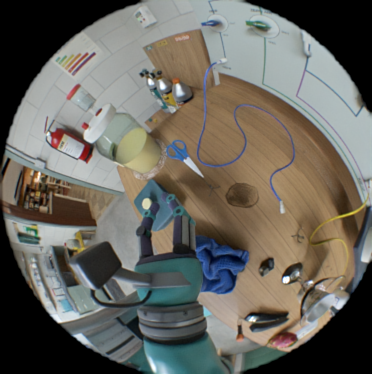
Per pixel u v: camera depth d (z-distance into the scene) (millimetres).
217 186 251
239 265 173
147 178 305
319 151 186
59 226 825
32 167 267
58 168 550
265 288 162
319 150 186
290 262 162
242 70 150
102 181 1074
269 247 189
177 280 67
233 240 215
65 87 207
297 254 161
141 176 312
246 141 252
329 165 168
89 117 537
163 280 65
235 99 295
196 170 267
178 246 94
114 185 1255
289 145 220
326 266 108
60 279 507
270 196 213
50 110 217
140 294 62
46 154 376
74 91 71
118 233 1351
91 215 1636
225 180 249
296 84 85
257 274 180
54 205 921
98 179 1014
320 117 88
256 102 273
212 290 177
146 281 59
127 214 1369
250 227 212
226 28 59
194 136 298
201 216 246
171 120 339
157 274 68
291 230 181
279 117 242
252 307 152
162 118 810
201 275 81
